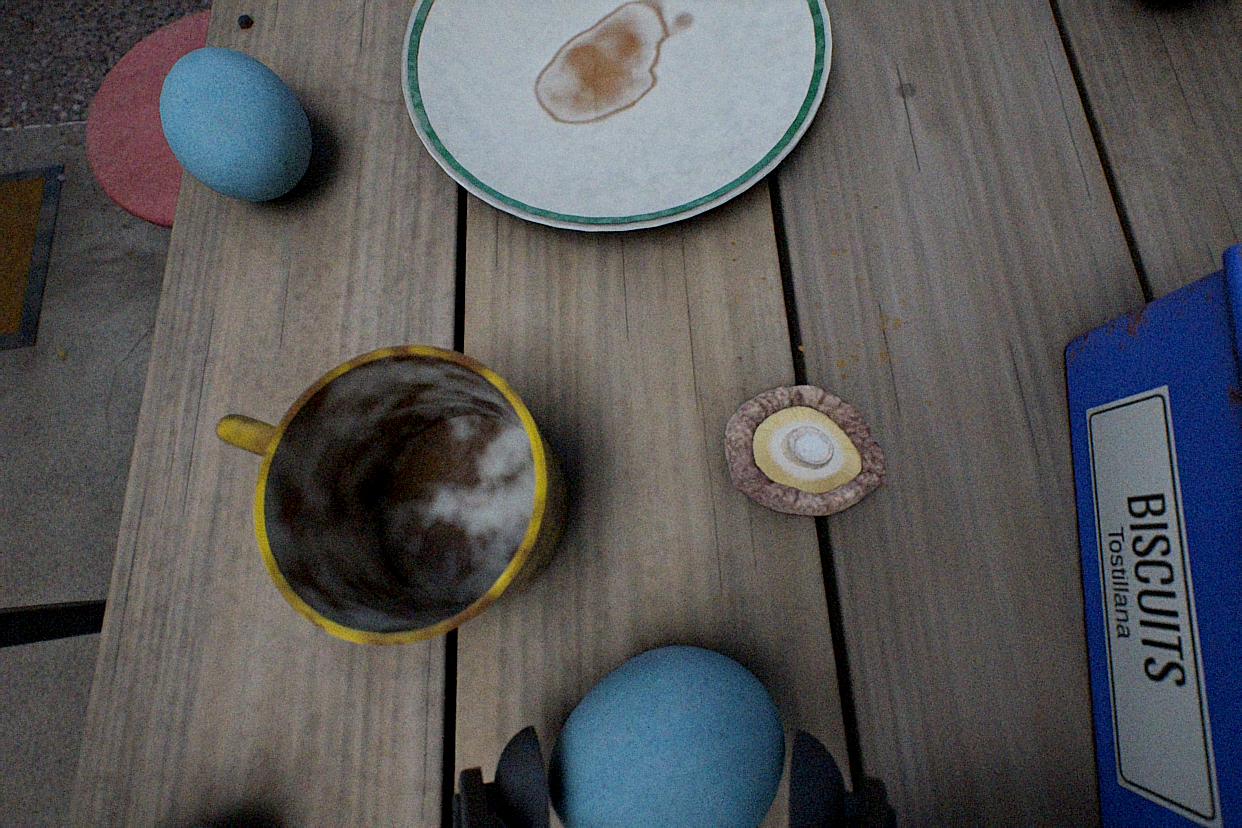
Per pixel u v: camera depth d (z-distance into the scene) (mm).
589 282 265
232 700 227
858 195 266
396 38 310
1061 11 287
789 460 218
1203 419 175
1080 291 247
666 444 242
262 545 161
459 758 216
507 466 238
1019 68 279
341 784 216
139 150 654
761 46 280
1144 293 250
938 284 252
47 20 1350
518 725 218
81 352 1111
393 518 235
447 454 241
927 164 268
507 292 266
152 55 690
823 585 224
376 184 286
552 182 266
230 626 234
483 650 226
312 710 224
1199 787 164
